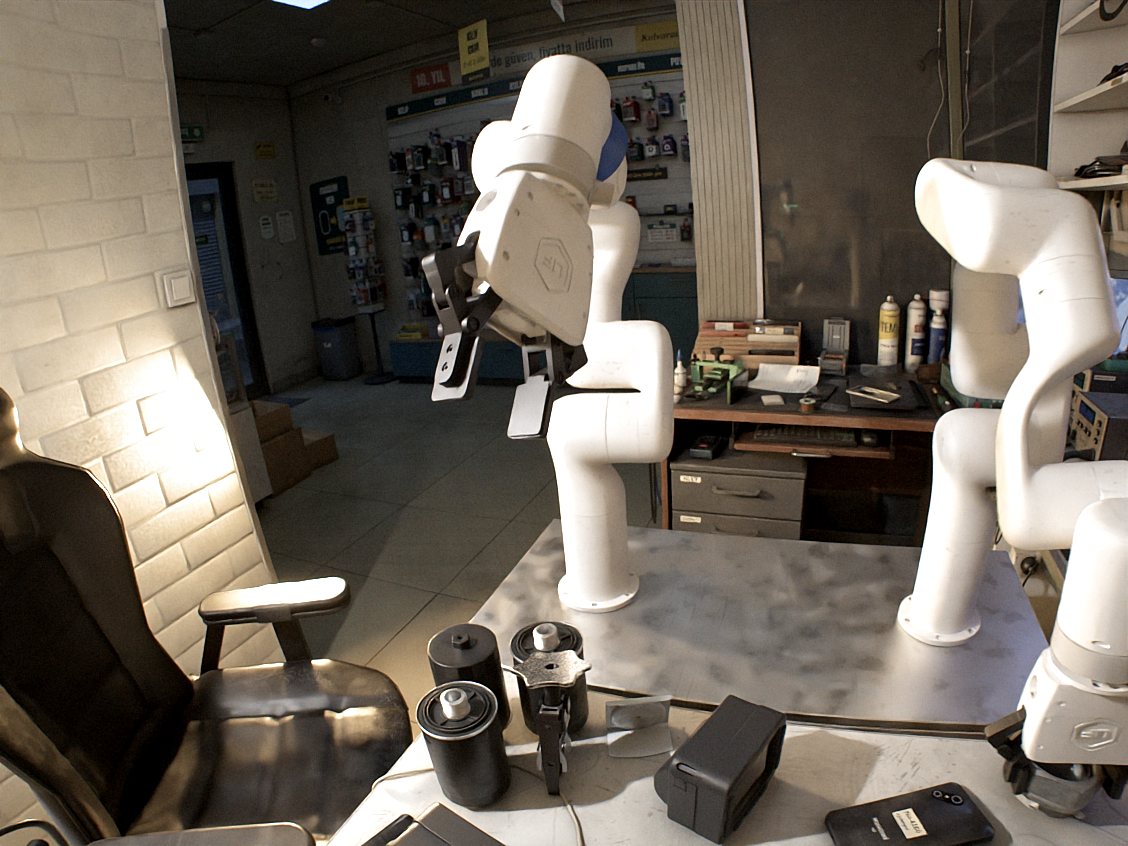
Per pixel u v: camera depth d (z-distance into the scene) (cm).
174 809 78.9
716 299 210.4
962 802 45.9
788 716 66.0
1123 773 40.1
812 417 154.8
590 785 58.1
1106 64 130.2
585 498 84.7
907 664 69.1
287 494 324.0
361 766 90.1
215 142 450.7
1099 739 38.4
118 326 119.7
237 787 84.8
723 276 206.7
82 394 112.5
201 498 144.0
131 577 92.5
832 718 63.9
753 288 203.9
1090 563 34.8
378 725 99.3
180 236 132.3
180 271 132.7
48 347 104.2
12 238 95.2
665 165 413.7
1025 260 45.6
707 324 209.0
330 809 81.5
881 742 56.9
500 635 86.1
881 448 153.6
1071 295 42.0
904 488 198.7
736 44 176.6
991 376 61.1
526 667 57.9
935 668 67.1
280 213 529.7
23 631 68.8
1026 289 46.6
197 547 142.8
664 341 83.3
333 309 578.0
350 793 84.4
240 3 293.9
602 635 84.2
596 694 71.4
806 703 66.5
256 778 86.9
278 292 538.9
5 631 65.5
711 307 212.1
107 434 118.6
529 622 88.6
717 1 173.2
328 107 503.5
